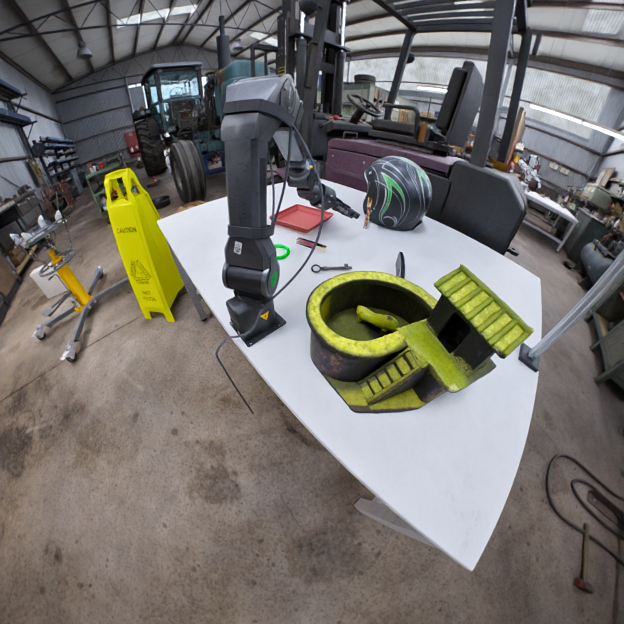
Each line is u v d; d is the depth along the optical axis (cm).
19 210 172.4
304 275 55.8
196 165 232.0
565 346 116.0
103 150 727.4
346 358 29.6
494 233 76.8
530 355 35.6
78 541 36.9
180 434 82.9
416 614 31.2
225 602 35.6
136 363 106.9
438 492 21.9
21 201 187.2
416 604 34.0
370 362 30.4
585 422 71.0
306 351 39.9
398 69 129.6
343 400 33.0
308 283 53.6
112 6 203.7
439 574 40.9
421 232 78.5
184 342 120.5
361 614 33.8
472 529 17.0
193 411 91.8
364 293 44.2
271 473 75.1
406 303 42.2
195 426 86.7
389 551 51.0
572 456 60.2
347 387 34.0
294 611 35.3
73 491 50.8
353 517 62.3
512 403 30.2
